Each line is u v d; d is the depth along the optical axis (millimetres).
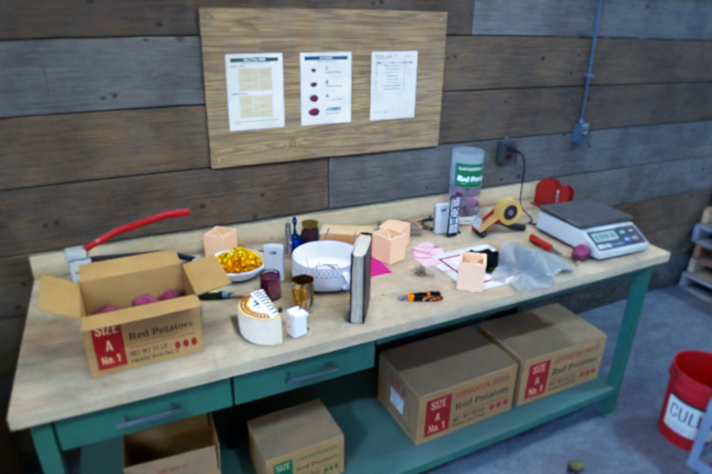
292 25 1942
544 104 2628
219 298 1760
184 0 1775
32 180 1768
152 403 1404
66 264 1890
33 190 1779
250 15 1866
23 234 1814
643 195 3238
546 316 2550
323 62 2043
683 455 2248
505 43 2398
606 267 2017
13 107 1667
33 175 1764
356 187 2328
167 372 1388
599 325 3247
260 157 2072
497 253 2069
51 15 1624
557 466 2202
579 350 2351
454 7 2222
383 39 2116
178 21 1790
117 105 1801
